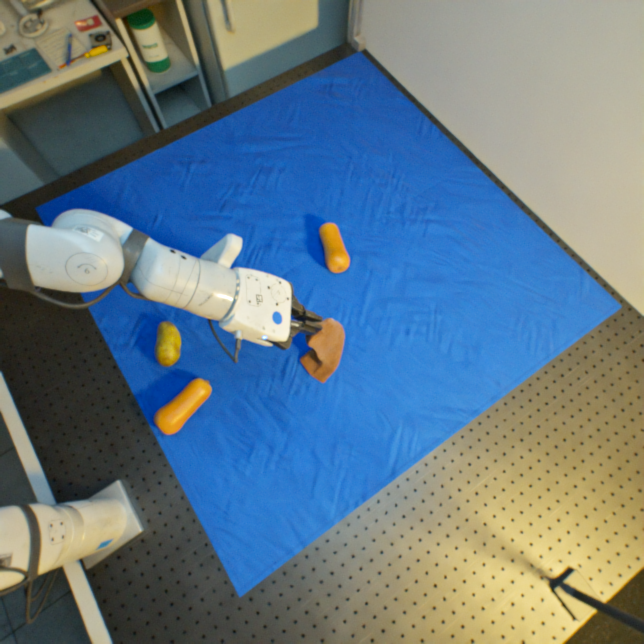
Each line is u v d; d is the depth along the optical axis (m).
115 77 1.683
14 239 0.362
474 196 1.013
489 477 0.781
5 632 1.339
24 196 1.008
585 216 0.888
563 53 0.753
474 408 0.827
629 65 0.680
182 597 0.709
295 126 1.092
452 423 0.816
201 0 1.159
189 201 1.005
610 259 0.893
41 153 1.771
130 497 0.766
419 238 0.969
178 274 0.458
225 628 0.694
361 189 1.020
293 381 0.846
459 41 0.920
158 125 1.624
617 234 0.849
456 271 0.938
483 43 0.874
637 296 0.888
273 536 0.743
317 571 0.724
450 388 0.842
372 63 1.179
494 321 0.895
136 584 0.716
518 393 0.839
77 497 0.766
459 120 1.041
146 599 0.708
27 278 0.381
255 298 0.539
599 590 0.717
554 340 0.880
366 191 1.017
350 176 1.034
